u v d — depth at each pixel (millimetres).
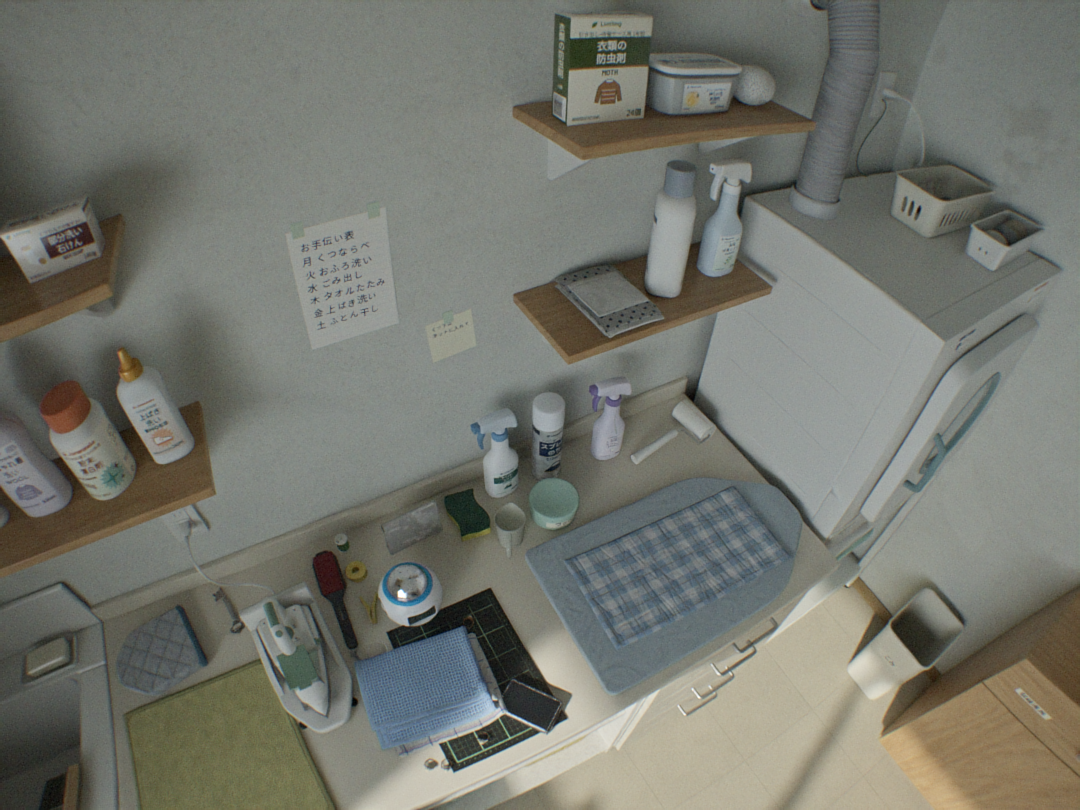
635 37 685
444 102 756
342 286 873
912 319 861
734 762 1606
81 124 526
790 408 1214
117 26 487
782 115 847
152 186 623
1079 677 987
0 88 472
